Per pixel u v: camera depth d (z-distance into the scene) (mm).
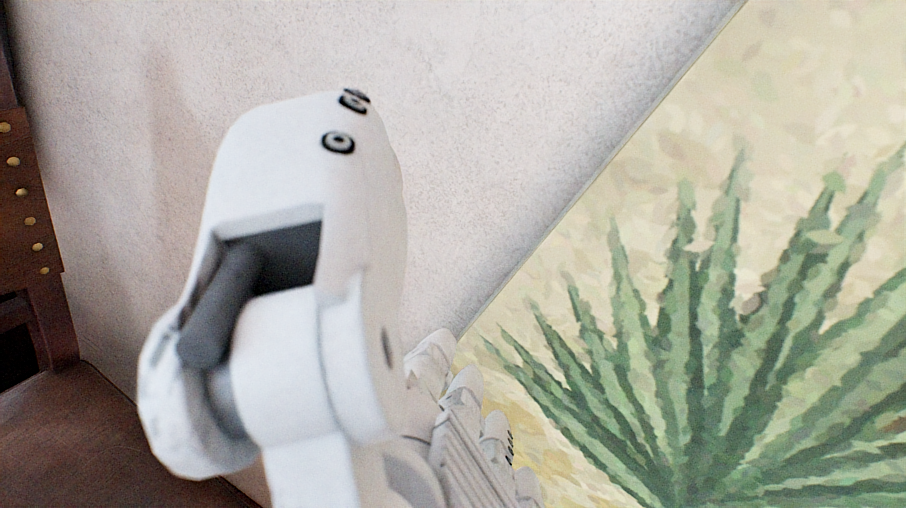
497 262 452
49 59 559
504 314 432
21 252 534
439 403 159
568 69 342
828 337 328
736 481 423
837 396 346
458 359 486
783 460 393
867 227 286
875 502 378
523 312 422
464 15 351
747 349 356
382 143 58
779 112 274
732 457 412
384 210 52
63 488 613
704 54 275
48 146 651
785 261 314
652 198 328
